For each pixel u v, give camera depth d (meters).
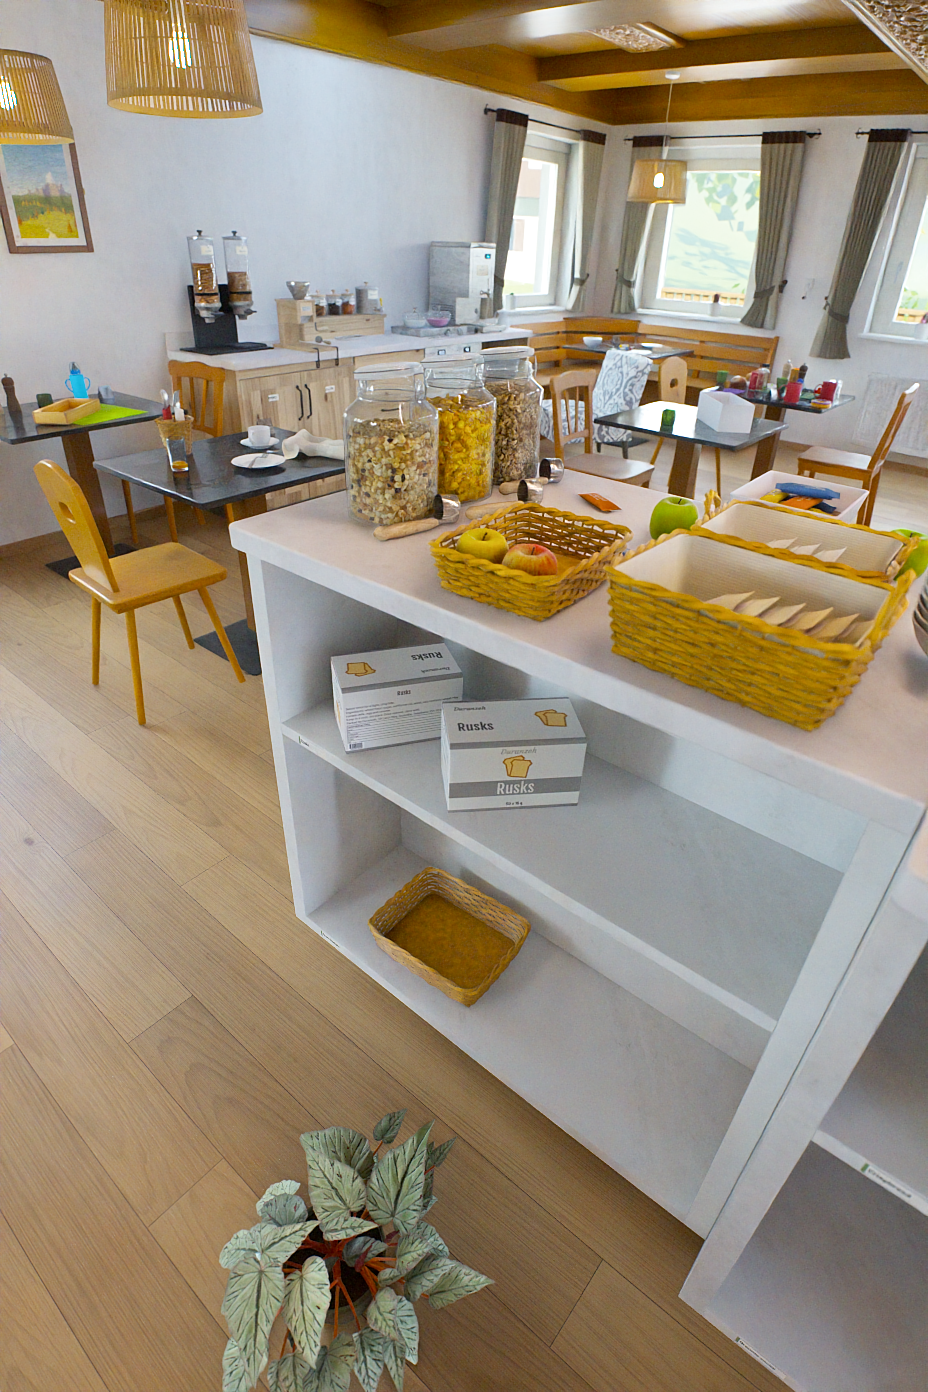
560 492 1.388
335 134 4.218
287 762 1.424
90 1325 1.092
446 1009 1.467
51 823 2.054
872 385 5.580
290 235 4.248
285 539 1.132
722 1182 1.059
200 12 1.762
